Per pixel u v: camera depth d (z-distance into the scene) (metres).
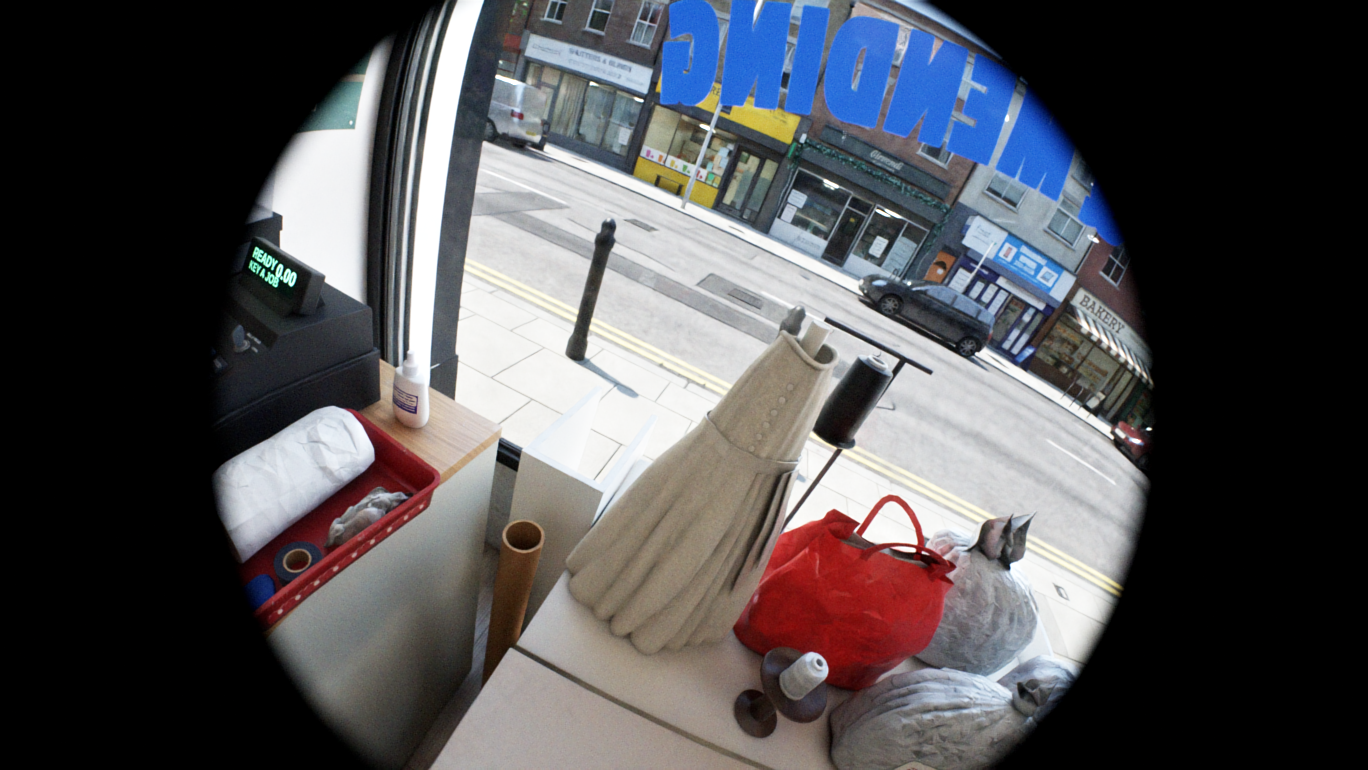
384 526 0.442
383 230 1.103
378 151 0.981
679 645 0.684
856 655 0.667
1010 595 0.728
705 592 0.622
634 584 0.640
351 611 0.491
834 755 0.603
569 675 0.607
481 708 0.497
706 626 0.681
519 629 0.814
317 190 0.889
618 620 0.667
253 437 0.431
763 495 0.562
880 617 0.631
